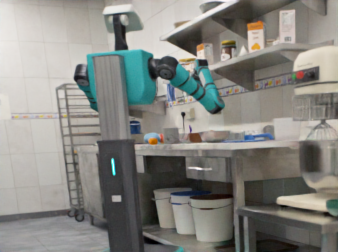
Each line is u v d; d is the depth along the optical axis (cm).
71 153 548.1
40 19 558.0
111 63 239.9
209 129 372.5
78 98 572.4
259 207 234.6
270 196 344.3
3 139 566.1
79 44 580.6
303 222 194.3
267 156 254.9
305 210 219.3
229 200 323.8
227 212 325.0
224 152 242.5
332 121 277.9
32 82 567.3
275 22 308.1
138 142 433.0
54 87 578.3
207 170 263.4
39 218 599.2
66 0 565.5
